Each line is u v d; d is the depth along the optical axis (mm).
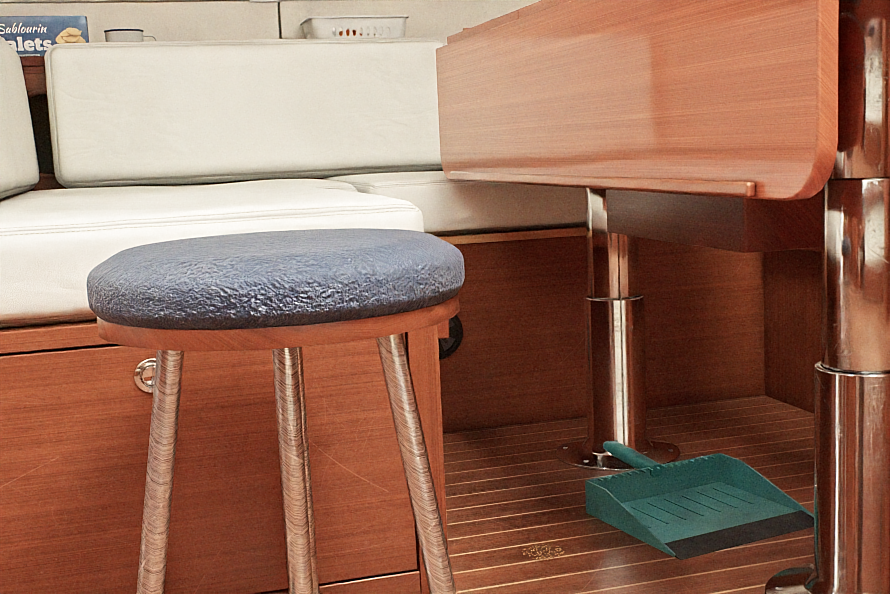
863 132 1136
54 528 1134
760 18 946
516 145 1567
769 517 1504
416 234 931
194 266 802
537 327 2064
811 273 2027
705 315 2159
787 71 914
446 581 906
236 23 2618
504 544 1460
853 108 1137
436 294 854
